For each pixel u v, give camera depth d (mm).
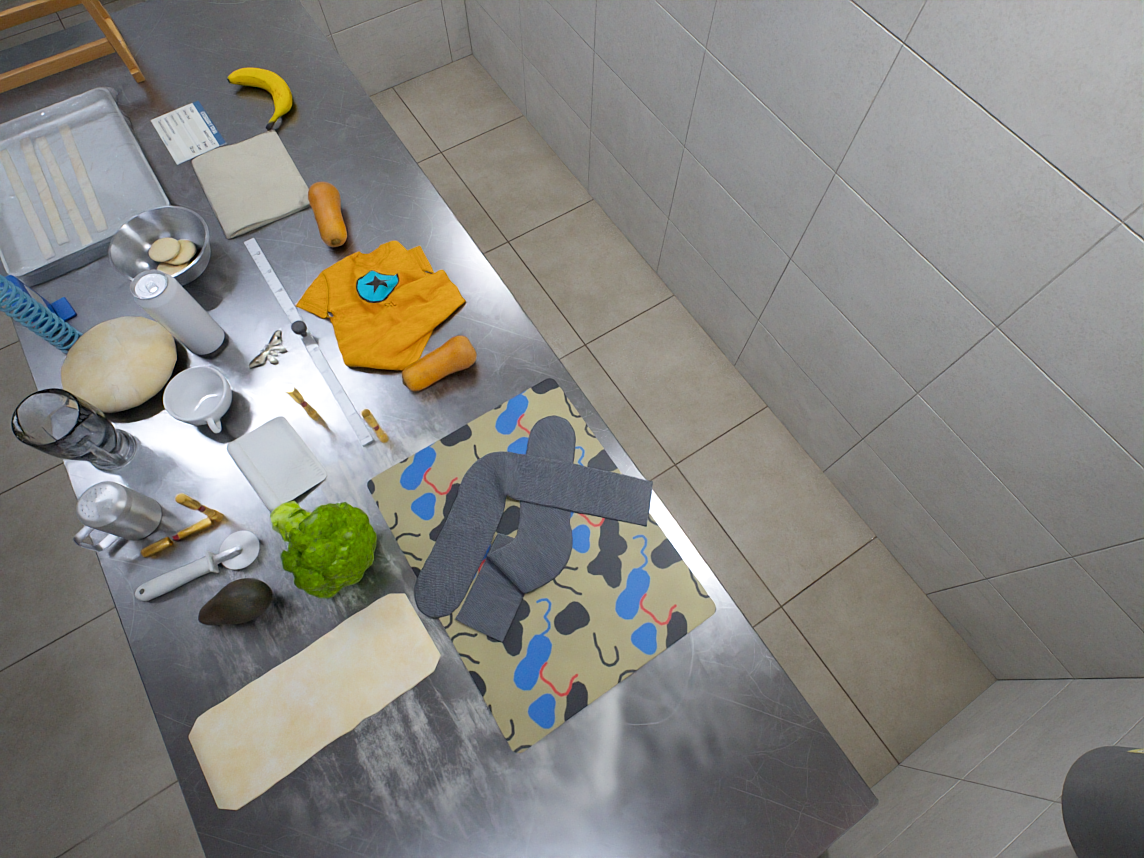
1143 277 911
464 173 2389
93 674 1682
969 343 1231
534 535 963
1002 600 1533
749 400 2038
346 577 868
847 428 1719
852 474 1811
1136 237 893
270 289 1138
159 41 1384
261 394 1056
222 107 1311
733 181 1597
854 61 1132
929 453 1489
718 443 1977
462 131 2472
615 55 1759
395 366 1066
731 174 1590
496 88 2568
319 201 1153
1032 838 1061
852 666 1727
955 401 1338
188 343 1039
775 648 1741
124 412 1038
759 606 1784
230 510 978
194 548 954
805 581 1815
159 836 1542
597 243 2272
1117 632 1281
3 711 1643
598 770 848
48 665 1688
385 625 913
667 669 900
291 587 934
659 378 2063
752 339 1902
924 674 1722
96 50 1262
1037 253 1026
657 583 942
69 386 1013
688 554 965
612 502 986
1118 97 828
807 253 1498
